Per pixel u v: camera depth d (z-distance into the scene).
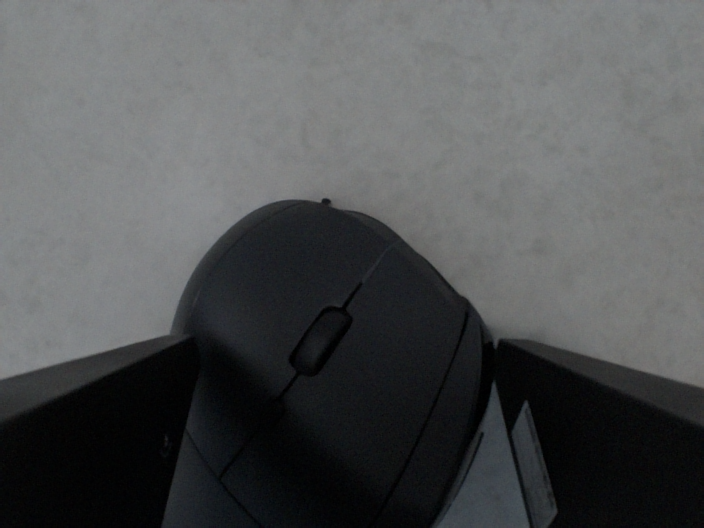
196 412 0.127
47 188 0.158
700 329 0.156
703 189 0.157
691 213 0.157
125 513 0.081
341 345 0.121
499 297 0.157
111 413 0.076
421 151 0.157
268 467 0.114
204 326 0.128
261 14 0.158
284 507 0.111
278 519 0.111
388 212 0.157
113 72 0.158
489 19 0.158
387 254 0.131
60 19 0.159
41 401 0.059
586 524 0.077
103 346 0.157
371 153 0.157
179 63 0.158
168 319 0.157
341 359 0.119
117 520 0.078
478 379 0.113
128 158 0.158
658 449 0.060
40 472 0.058
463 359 0.114
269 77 0.158
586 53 0.157
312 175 0.157
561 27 0.157
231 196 0.158
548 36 0.157
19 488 0.054
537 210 0.157
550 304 0.157
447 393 0.111
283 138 0.158
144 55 0.158
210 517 0.122
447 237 0.157
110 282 0.158
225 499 0.119
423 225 0.157
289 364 0.121
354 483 0.106
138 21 0.158
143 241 0.158
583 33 0.157
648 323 0.156
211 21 0.158
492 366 0.118
